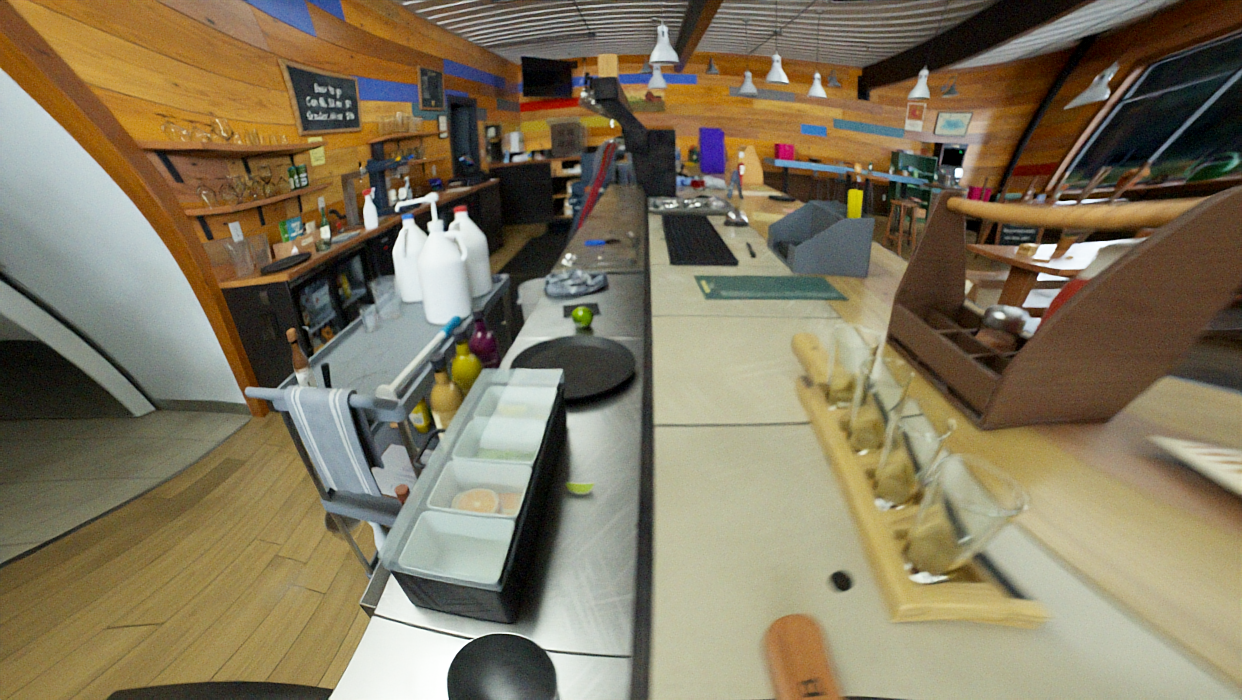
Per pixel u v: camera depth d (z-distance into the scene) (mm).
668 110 7848
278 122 2264
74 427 2267
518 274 4564
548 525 641
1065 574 260
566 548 601
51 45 1498
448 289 1222
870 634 234
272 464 1904
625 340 1192
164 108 1717
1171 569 268
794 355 601
